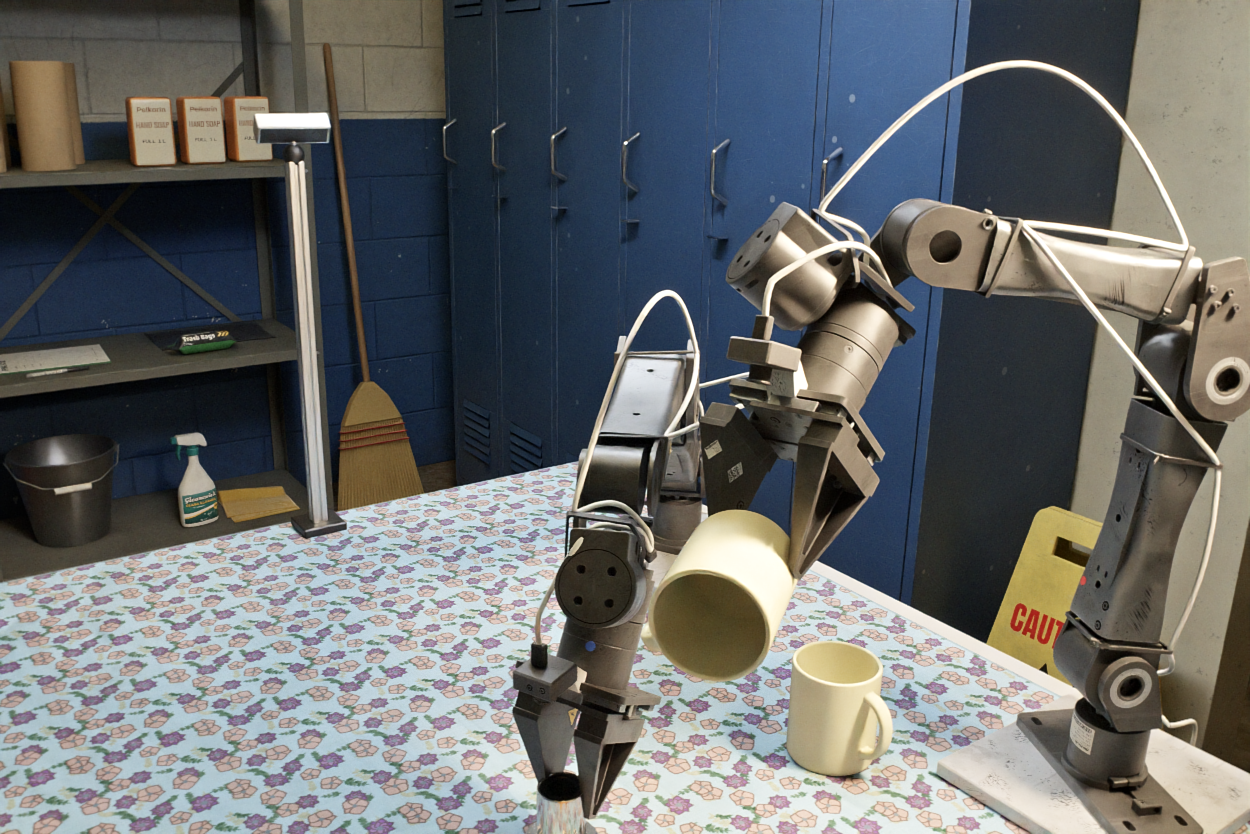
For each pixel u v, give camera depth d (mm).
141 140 2724
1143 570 858
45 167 2605
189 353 2916
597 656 839
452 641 1198
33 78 2543
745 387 772
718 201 2165
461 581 1343
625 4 2318
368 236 3520
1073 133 1833
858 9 1790
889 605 1306
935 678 1138
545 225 2736
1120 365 2001
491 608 1276
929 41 1682
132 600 1275
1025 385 1934
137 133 2715
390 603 1283
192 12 3049
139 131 2716
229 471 3448
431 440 3841
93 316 3101
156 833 878
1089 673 883
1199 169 1823
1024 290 774
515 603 1289
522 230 2837
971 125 1678
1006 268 767
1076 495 2121
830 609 1287
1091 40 1800
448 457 3898
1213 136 1794
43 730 1013
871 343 766
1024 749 989
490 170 2933
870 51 1783
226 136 3188
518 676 794
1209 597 1923
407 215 3579
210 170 2749
